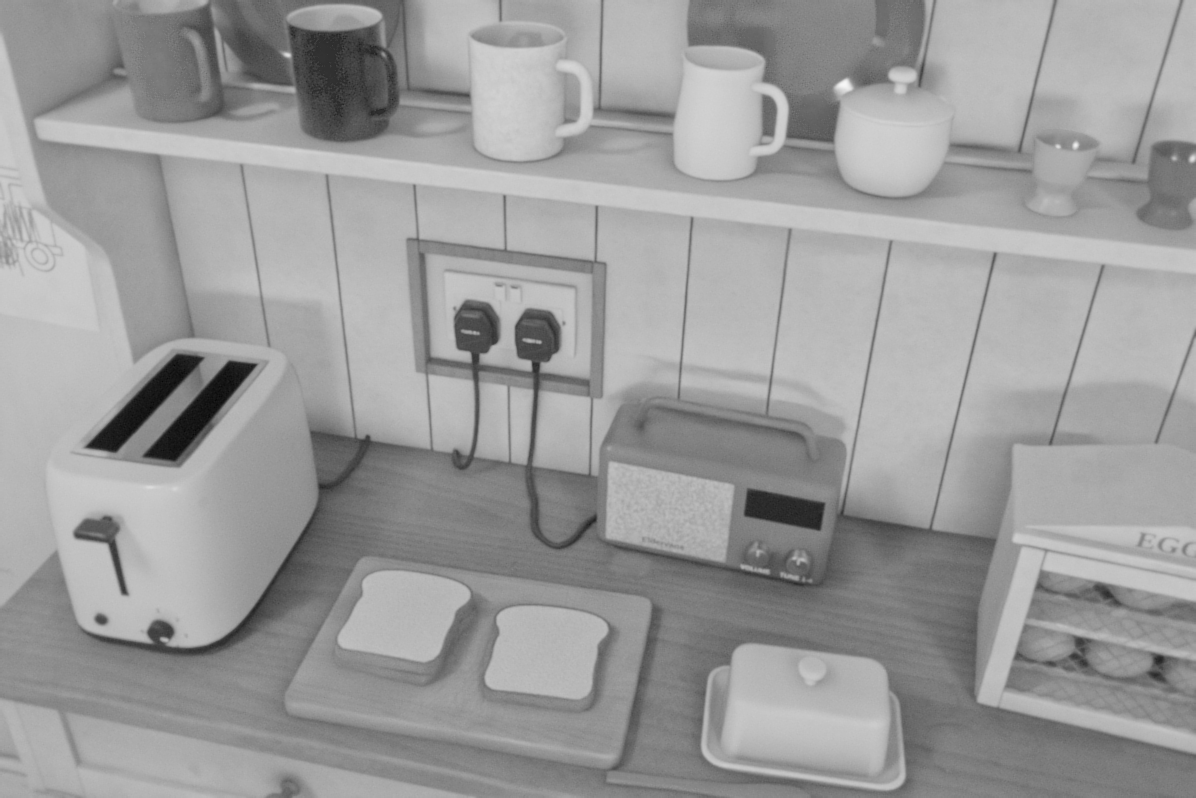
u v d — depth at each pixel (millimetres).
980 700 1043
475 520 1249
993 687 1030
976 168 986
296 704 1006
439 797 1067
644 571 1187
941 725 1028
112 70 1127
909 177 904
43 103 1038
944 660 1094
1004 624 991
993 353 1129
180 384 1173
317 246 1238
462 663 1050
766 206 915
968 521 1240
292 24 957
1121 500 949
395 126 1034
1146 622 954
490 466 1331
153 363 1140
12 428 1512
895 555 1219
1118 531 924
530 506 1271
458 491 1290
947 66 996
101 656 1070
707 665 1080
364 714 998
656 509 1158
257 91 1102
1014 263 1076
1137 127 989
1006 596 979
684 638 1109
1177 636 988
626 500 1163
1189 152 894
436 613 1066
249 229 1246
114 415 1063
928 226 894
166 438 1049
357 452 1347
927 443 1200
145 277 1231
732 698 963
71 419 1479
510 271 1219
